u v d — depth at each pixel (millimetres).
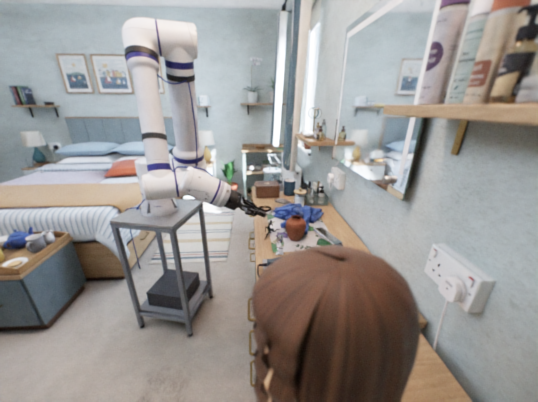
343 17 1269
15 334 1528
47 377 1288
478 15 434
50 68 3064
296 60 1639
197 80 3218
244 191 3506
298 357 253
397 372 260
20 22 2867
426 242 700
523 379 455
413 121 690
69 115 3287
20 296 1400
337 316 250
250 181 3812
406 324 260
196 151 1221
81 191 2068
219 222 2980
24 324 1483
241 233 2735
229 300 1798
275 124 2950
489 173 510
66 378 1284
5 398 1196
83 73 3094
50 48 2983
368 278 274
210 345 1462
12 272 1346
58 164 2978
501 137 484
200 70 3175
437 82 519
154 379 1280
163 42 929
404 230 801
